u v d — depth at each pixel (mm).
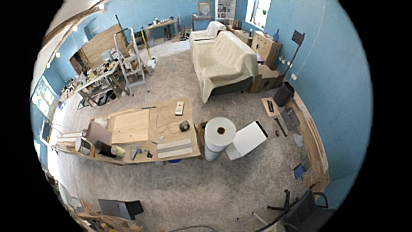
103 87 1802
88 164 1066
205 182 1165
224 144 515
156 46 3440
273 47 1994
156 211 867
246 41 2815
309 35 1024
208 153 849
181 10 3106
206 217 854
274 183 1036
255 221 714
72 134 890
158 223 739
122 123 785
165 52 3059
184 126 722
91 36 2458
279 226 503
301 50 1407
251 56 1359
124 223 542
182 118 830
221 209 920
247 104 1851
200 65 1775
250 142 1015
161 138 715
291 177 1019
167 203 967
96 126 570
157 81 2259
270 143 1412
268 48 2090
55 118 1556
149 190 1056
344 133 535
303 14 868
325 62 889
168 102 922
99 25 2151
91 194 687
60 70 1973
